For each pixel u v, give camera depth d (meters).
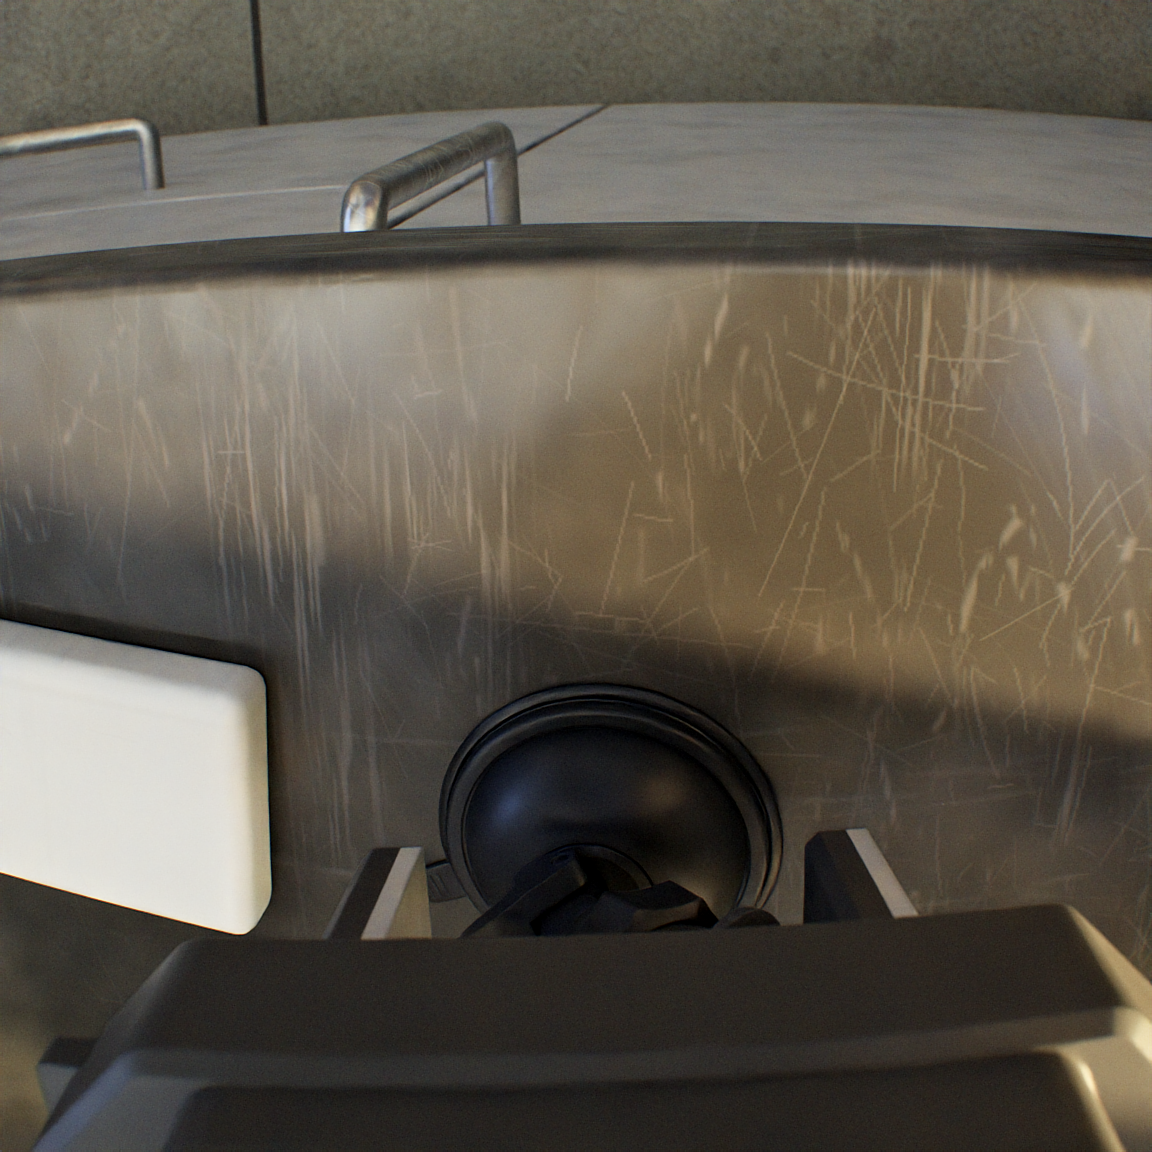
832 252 0.199
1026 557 0.210
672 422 0.212
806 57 1.014
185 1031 0.121
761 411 0.209
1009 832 0.229
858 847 0.190
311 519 0.230
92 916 0.277
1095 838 0.227
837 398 0.206
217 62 1.096
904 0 0.980
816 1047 0.115
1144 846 0.226
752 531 0.217
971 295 0.196
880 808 0.232
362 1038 0.120
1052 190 0.530
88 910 0.276
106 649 0.241
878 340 0.201
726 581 0.221
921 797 0.230
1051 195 0.517
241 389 0.223
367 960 0.134
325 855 0.257
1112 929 0.233
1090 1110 0.104
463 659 0.235
